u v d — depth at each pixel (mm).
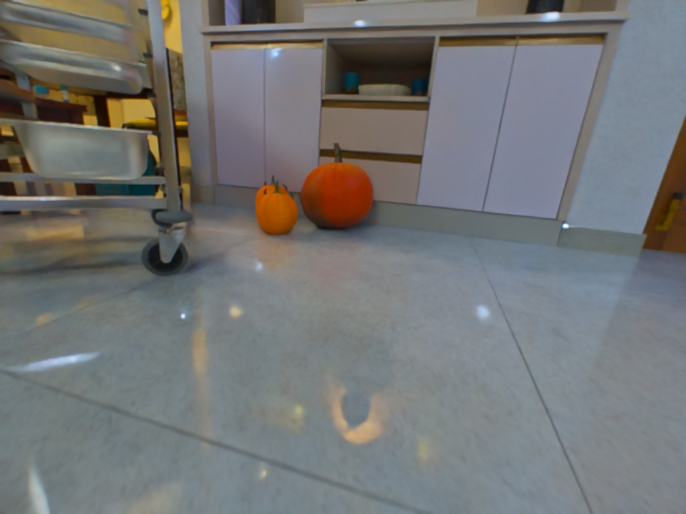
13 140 2776
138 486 296
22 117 854
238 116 1578
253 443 348
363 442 359
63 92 1362
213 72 1551
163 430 356
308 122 1491
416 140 1383
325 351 520
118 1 708
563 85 1190
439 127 1344
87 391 403
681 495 325
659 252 1389
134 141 793
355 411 402
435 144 1367
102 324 551
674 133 1154
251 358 489
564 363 534
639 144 1191
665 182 1310
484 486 319
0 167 1186
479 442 370
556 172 1273
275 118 1529
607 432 397
